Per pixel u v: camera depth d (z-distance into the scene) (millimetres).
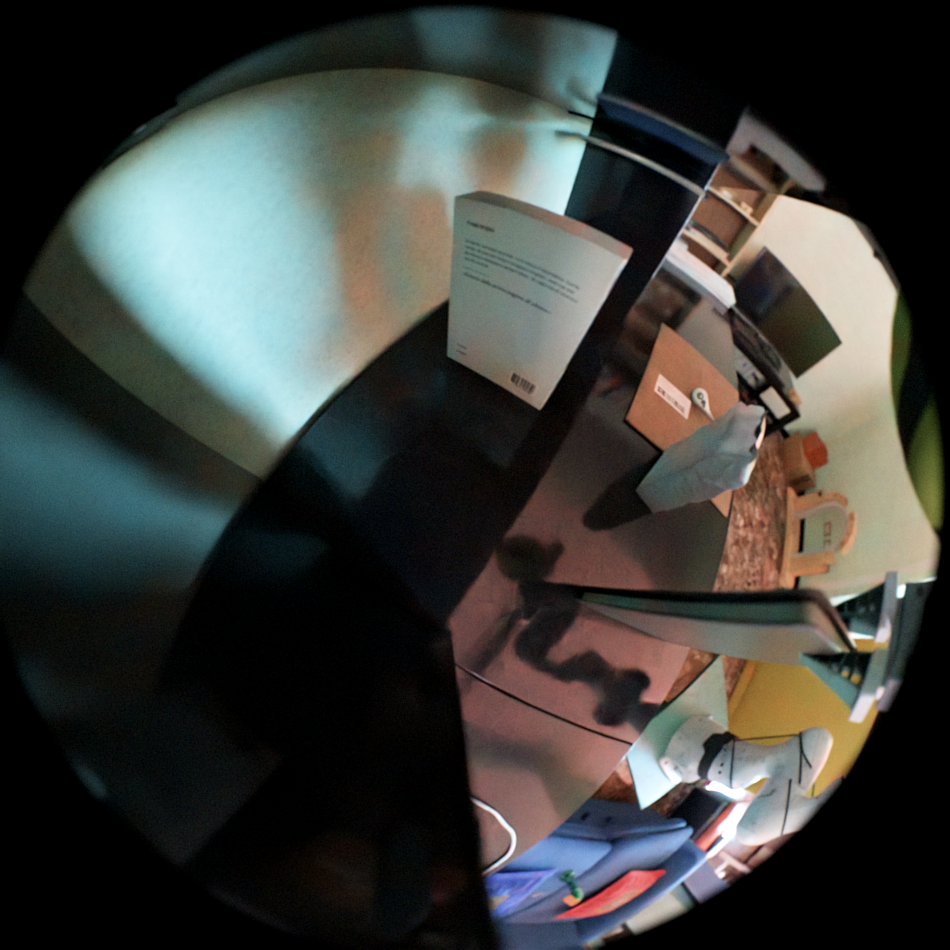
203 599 55
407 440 304
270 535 154
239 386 193
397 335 360
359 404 315
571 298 180
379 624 156
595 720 221
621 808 502
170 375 123
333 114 60
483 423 316
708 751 239
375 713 68
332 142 85
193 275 93
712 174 119
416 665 130
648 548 284
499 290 213
